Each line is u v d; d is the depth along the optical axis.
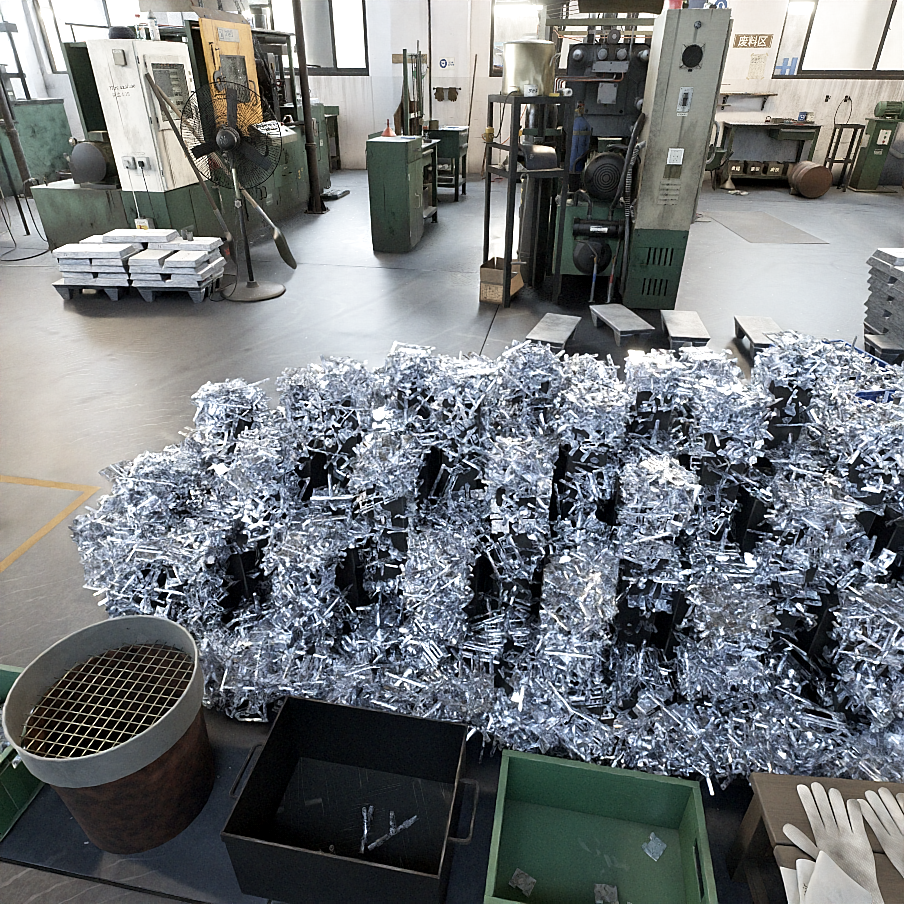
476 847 1.338
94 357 3.606
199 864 1.307
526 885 1.263
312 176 7.119
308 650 1.659
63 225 5.159
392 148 5.311
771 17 8.595
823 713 1.569
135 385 3.289
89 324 4.073
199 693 1.291
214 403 1.764
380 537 1.700
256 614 1.765
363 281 4.936
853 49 8.720
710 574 1.493
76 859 1.314
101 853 1.325
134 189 4.892
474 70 9.457
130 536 1.787
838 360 3.062
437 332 3.979
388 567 1.768
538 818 1.379
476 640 1.660
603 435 1.623
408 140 5.361
